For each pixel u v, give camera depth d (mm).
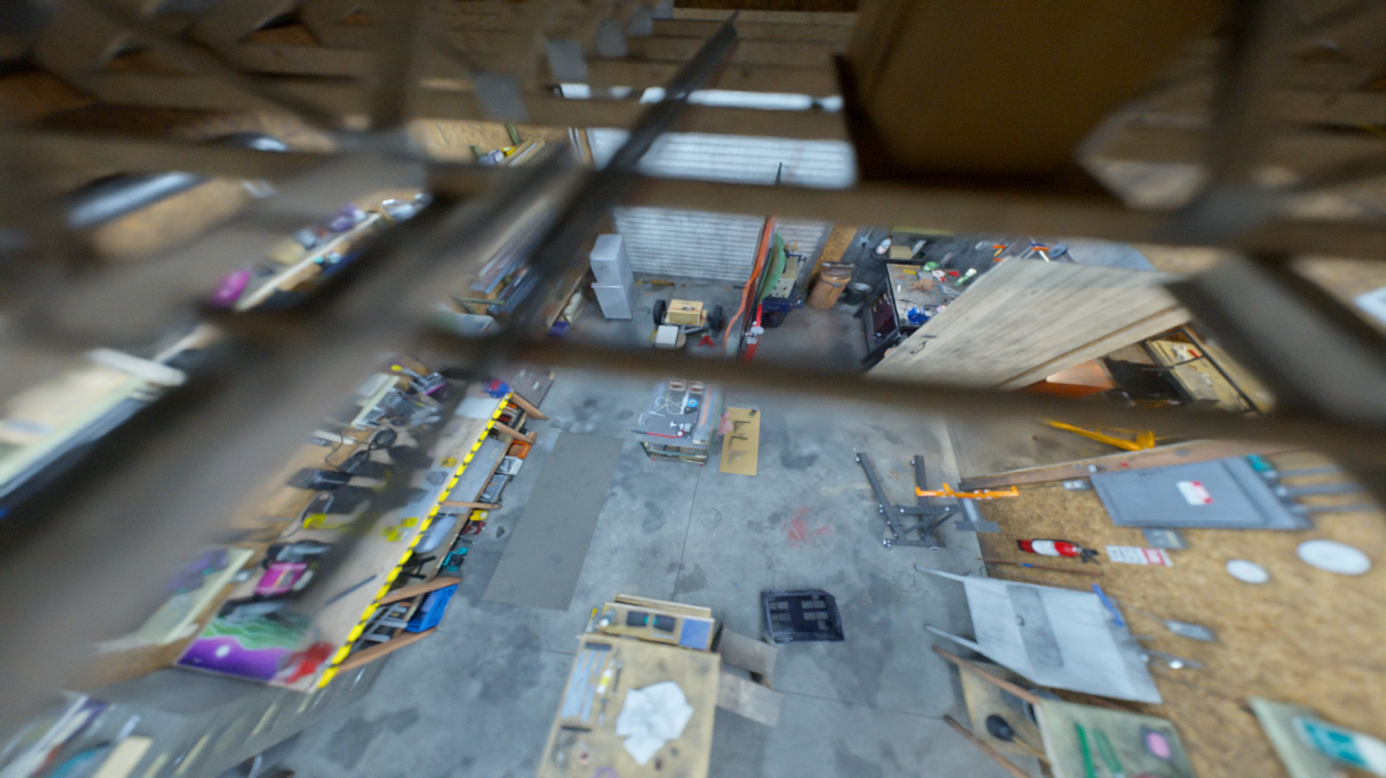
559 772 1438
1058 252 2469
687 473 3010
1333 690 1164
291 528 1957
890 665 2234
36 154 814
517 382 337
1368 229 577
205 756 180
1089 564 1928
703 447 2284
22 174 255
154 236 1322
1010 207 622
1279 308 592
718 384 419
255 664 1596
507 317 388
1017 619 1963
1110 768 1416
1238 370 596
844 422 3335
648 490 2916
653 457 2920
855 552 2639
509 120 1033
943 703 2126
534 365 354
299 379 282
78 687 204
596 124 1011
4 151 239
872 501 2876
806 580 2522
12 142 239
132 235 1275
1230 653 1389
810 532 2724
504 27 1884
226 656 1612
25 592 186
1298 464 1322
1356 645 1141
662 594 2462
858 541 2687
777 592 2393
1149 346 3402
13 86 1025
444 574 2526
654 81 1270
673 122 788
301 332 441
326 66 1369
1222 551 1464
